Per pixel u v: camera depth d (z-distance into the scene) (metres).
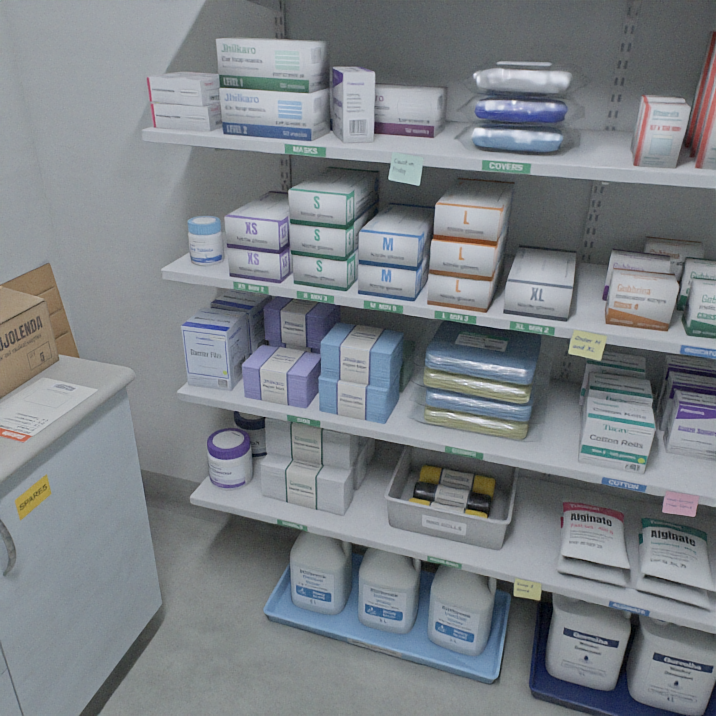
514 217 1.623
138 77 1.765
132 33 1.718
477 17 1.461
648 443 1.370
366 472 1.927
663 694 1.766
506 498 1.833
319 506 1.776
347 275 1.411
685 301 1.350
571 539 1.584
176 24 1.672
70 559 1.481
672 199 1.500
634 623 2.030
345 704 1.787
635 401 1.466
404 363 1.649
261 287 1.455
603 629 1.738
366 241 1.352
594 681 1.824
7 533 1.249
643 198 1.517
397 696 1.809
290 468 1.759
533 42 1.449
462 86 1.530
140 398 2.277
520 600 2.102
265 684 1.834
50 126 1.914
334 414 1.589
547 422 1.574
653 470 1.420
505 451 1.469
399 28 1.518
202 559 2.232
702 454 1.454
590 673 1.815
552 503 1.823
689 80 1.394
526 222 1.619
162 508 2.449
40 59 1.831
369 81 1.258
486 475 1.857
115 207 1.967
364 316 1.870
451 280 1.331
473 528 1.645
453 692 1.823
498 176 1.592
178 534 2.334
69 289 2.160
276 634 1.976
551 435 1.527
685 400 1.431
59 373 1.529
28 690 1.424
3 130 1.846
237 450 1.799
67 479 1.427
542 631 1.998
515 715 1.770
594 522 1.619
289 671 1.870
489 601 1.846
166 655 1.911
